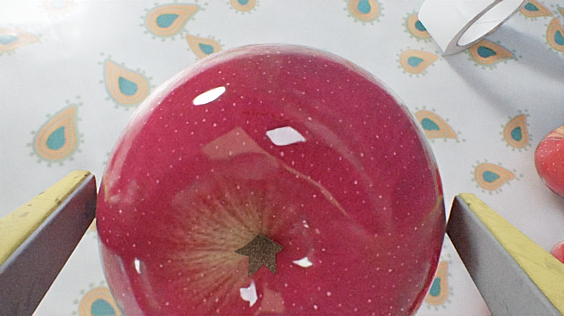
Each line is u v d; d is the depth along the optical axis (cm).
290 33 46.5
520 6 45.2
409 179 8.0
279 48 9.1
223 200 7.5
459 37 43.3
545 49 50.4
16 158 38.1
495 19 47.0
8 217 7.7
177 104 8.0
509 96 47.4
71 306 34.6
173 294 7.7
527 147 45.4
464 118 45.6
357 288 7.7
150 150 7.8
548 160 39.8
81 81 41.4
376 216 7.5
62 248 8.4
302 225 7.6
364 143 7.7
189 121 7.7
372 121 8.0
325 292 7.7
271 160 7.3
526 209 42.9
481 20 47.7
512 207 42.8
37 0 43.9
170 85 8.8
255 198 7.5
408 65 47.1
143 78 42.4
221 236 7.8
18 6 43.4
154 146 7.8
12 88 40.3
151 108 8.5
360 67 9.7
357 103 8.1
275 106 7.6
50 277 8.0
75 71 41.7
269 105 7.6
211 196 7.5
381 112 8.3
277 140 7.3
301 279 7.8
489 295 8.3
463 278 39.6
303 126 7.5
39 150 38.6
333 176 7.4
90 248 36.3
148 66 42.9
